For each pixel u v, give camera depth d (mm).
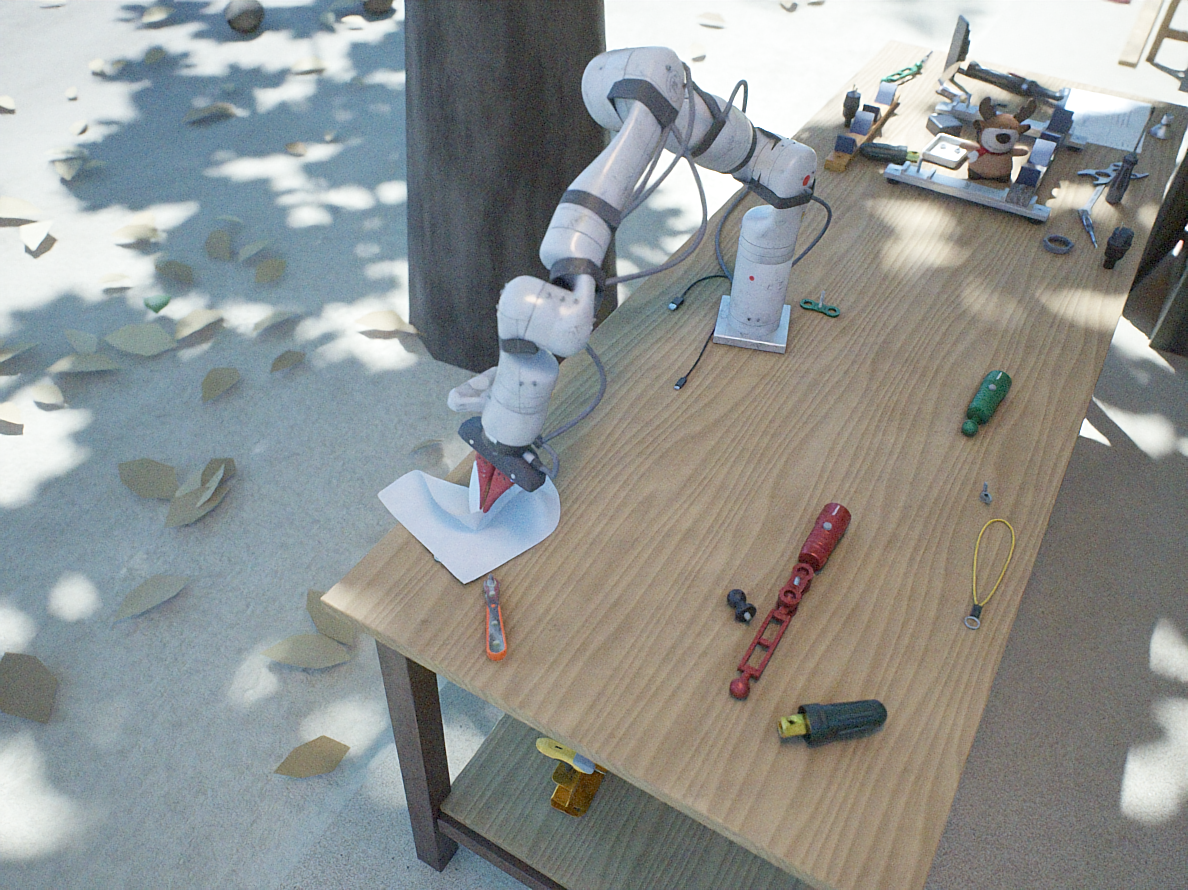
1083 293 1848
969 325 1761
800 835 1061
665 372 1631
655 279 1832
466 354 2876
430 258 2731
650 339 1696
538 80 2350
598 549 1344
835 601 1294
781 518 1399
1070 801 1966
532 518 1367
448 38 2305
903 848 1055
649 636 1242
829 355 1682
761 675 1206
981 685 1208
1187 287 2930
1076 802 1965
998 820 1930
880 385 1627
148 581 2261
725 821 1069
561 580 1302
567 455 1477
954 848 1886
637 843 1641
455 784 1705
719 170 1378
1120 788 1991
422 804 1650
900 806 1089
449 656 1209
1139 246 1978
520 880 1642
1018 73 2595
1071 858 1882
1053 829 1922
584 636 1238
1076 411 1597
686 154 1145
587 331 1067
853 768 1120
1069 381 1653
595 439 1505
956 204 2078
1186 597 2358
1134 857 1889
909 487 1455
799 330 1731
